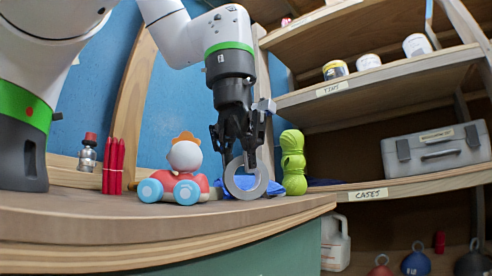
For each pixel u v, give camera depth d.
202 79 1.001
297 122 1.015
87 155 0.348
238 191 0.319
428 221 0.603
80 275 0.081
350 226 0.859
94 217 0.080
